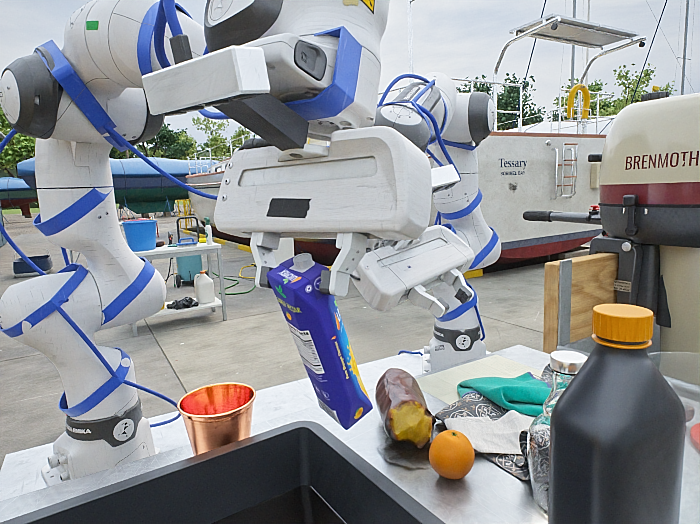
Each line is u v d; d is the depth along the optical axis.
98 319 0.768
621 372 0.323
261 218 0.385
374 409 0.682
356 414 0.422
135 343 3.707
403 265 0.614
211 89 0.271
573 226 6.050
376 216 0.320
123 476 0.546
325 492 0.469
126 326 4.215
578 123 6.056
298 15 0.368
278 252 5.545
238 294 5.334
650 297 1.312
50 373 3.143
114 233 0.778
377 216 0.320
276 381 2.833
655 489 0.328
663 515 0.337
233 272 6.848
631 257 1.302
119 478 0.543
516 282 5.275
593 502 0.319
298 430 0.493
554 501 0.349
